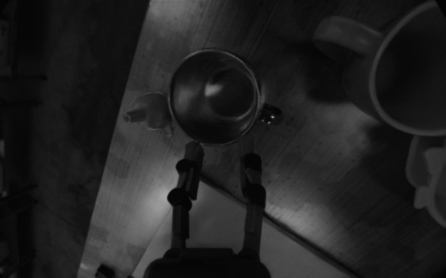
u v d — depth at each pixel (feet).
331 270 0.963
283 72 0.768
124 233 1.374
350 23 0.411
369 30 0.405
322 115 0.783
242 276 0.269
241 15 0.739
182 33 0.818
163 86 0.921
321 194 0.895
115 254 1.493
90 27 3.997
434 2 0.342
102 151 5.073
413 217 0.821
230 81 0.828
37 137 5.570
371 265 0.950
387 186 0.807
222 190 1.011
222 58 0.739
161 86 0.923
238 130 0.784
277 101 0.810
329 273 0.973
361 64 0.454
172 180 1.095
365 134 0.764
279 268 1.047
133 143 1.081
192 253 0.315
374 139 0.762
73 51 4.295
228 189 1.018
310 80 0.752
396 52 0.637
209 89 0.863
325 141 0.813
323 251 0.994
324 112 0.777
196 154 0.504
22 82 5.011
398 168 0.773
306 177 0.887
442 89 0.513
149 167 1.108
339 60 0.606
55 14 4.107
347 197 0.867
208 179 1.030
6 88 5.247
